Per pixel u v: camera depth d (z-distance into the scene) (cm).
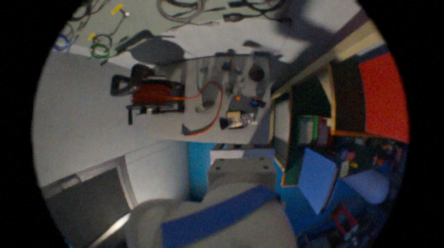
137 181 67.2
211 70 55.6
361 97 20.5
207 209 5.9
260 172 12.3
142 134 75.2
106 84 40.0
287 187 136.4
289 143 64.7
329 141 56.9
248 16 18.4
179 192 129.7
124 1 7.7
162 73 60.5
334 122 25.6
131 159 63.8
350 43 9.8
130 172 61.7
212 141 60.3
